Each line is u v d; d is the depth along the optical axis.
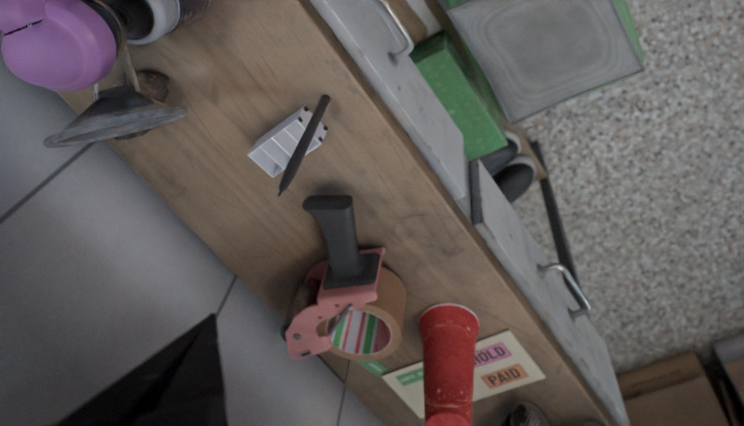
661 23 1.241
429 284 0.568
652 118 1.344
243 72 0.474
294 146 0.489
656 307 1.608
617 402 0.717
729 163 1.387
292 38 0.458
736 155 1.376
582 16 0.786
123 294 0.467
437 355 0.530
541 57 0.816
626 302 1.606
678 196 1.438
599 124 1.359
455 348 0.534
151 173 0.526
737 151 1.371
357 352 0.536
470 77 1.082
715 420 1.471
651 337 1.661
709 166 1.394
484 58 0.831
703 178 1.410
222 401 0.130
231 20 0.454
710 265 1.530
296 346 0.528
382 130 0.492
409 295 0.576
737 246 1.497
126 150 0.516
